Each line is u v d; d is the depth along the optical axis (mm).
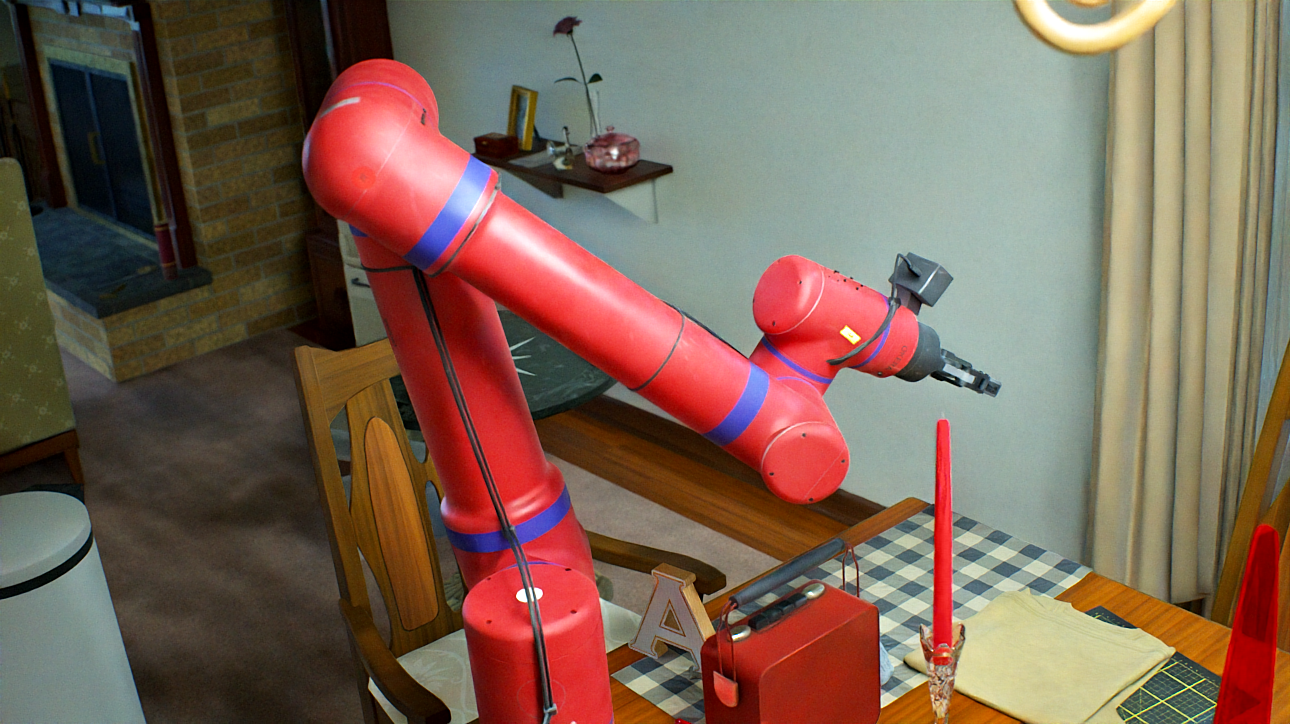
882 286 3547
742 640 1763
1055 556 2219
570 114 4275
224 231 5352
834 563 2271
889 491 3750
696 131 3883
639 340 1570
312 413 2467
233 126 5274
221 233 5346
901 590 2181
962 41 3135
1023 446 3361
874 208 3488
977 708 1900
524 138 4261
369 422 2541
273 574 3863
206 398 5017
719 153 3842
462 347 1691
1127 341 2697
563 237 1565
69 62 5835
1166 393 2720
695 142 3900
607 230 4314
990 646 1999
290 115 5414
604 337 1563
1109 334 2698
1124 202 2596
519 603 1675
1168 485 2815
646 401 4431
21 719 2652
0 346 4162
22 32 6114
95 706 2729
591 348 1573
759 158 3734
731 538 3869
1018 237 3188
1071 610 2084
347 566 2510
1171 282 2634
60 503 2773
